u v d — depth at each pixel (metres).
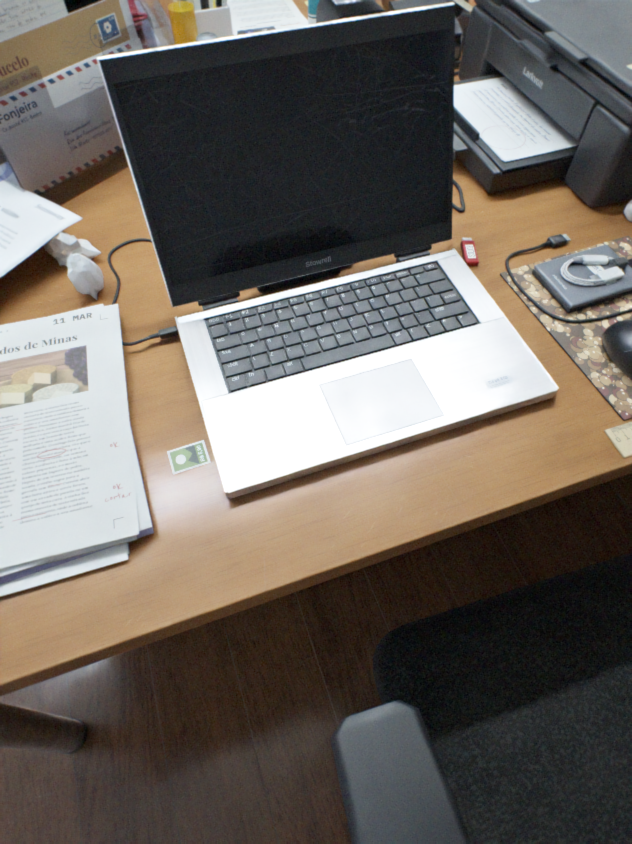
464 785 0.588
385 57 0.550
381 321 0.618
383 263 0.693
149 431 0.554
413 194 0.634
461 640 0.674
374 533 0.493
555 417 0.563
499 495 0.514
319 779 1.006
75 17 0.672
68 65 0.692
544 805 0.583
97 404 0.553
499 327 0.610
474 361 0.583
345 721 0.418
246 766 1.018
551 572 1.220
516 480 0.523
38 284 0.673
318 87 0.545
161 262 0.586
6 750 1.033
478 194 0.773
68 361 0.584
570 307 0.631
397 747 0.405
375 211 0.630
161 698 1.081
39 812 0.980
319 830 0.965
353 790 0.390
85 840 0.958
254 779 1.007
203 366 0.580
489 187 0.753
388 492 0.516
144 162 0.532
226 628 1.154
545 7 0.751
